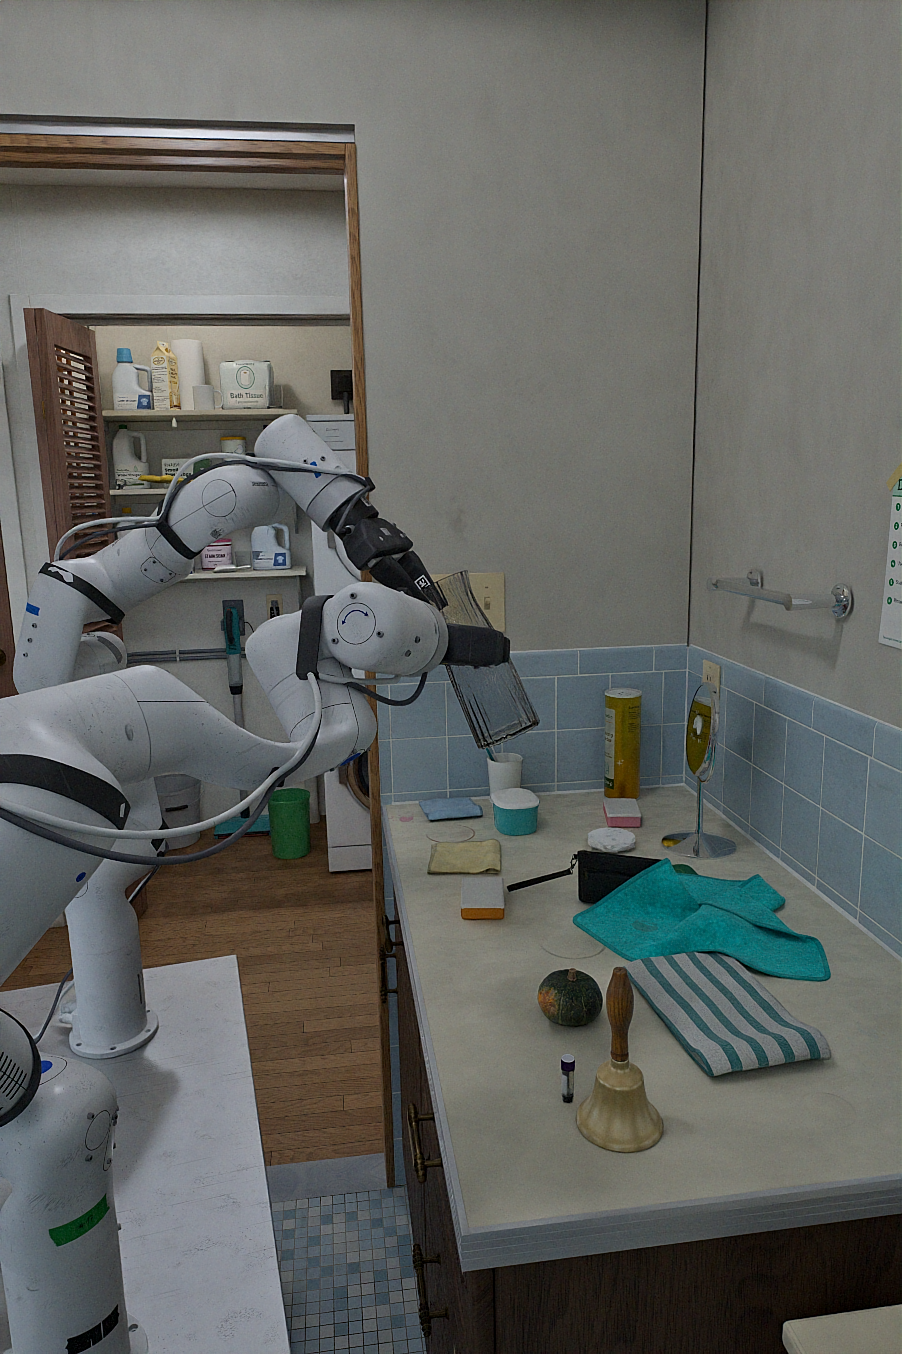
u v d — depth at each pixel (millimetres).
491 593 1719
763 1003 1025
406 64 1534
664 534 1748
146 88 1489
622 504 1726
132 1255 954
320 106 1528
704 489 1693
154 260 2805
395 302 1603
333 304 2886
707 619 1707
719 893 1297
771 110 1383
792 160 1330
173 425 3318
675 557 1760
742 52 1466
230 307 2847
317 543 3278
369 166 1556
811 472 1318
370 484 1079
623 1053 844
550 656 1758
